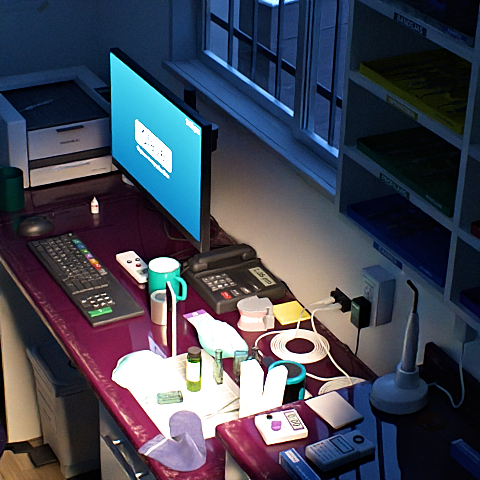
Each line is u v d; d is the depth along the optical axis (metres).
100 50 4.058
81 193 3.626
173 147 3.017
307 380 2.851
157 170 3.136
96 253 3.326
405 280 2.717
